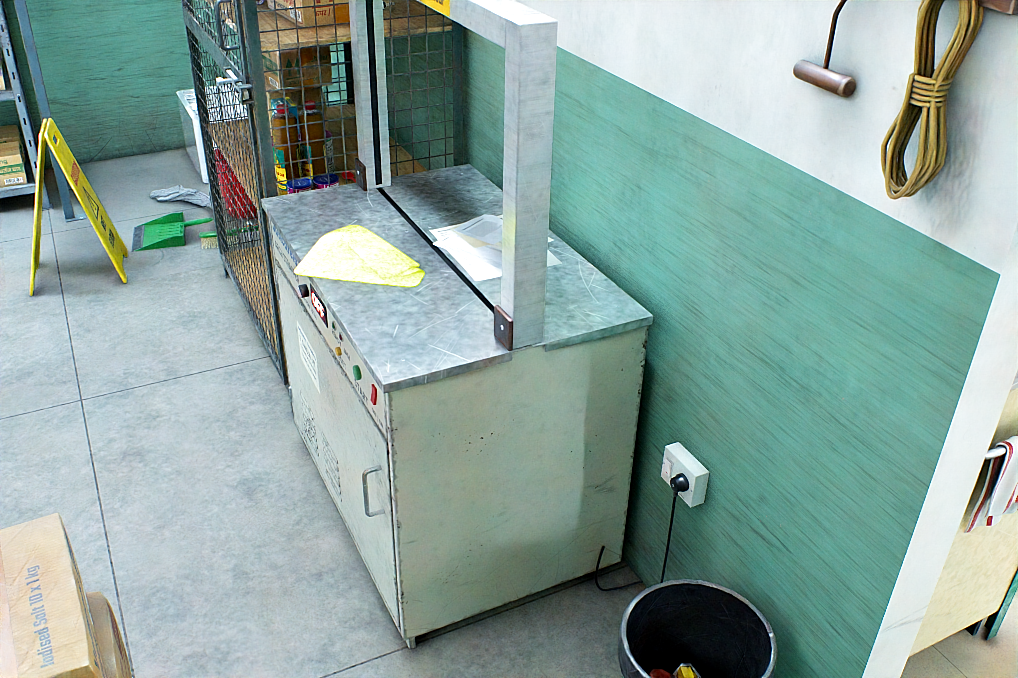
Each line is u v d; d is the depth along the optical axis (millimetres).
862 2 1318
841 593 1654
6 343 3227
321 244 2178
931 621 1991
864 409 1502
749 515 1859
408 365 1760
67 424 2845
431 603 2079
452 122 2789
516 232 1680
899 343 1403
